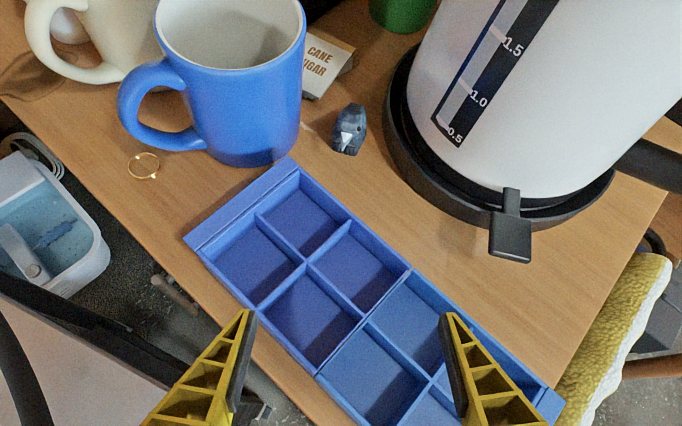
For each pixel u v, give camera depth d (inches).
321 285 9.71
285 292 9.75
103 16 9.49
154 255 10.01
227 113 8.93
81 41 12.41
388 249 9.55
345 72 13.17
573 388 11.36
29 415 2.59
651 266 13.04
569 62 7.13
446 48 9.05
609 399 40.61
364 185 11.47
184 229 10.35
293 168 10.18
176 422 3.82
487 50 7.97
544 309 10.49
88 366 10.08
